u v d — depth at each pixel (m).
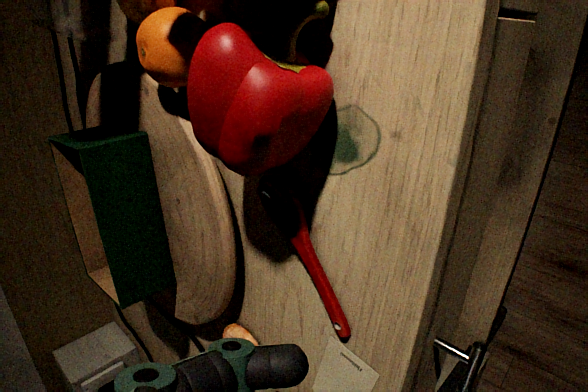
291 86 0.195
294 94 0.197
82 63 0.497
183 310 0.436
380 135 0.220
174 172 0.347
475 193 0.285
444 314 0.342
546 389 0.961
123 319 0.736
